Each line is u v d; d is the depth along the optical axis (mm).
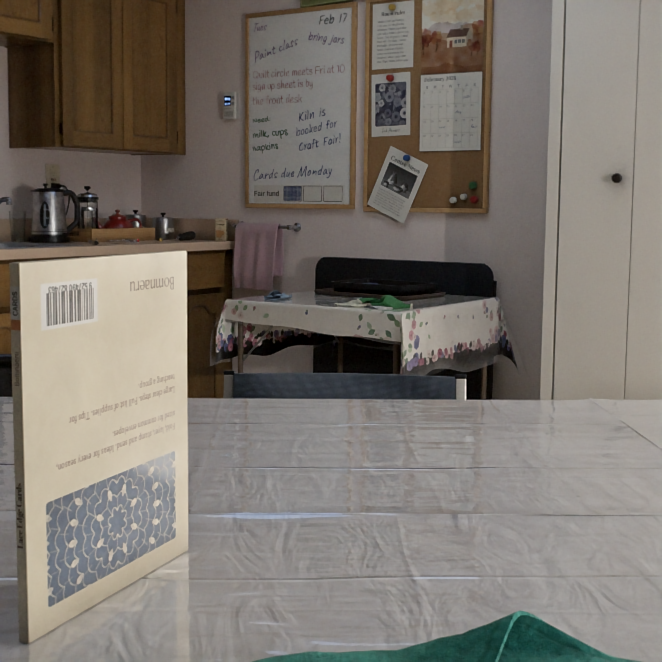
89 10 4670
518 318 4366
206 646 872
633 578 1041
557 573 1053
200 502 1290
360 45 4662
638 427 1746
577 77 3791
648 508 1283
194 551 1109
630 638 896
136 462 1007
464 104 4391
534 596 991
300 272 4947
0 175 4728
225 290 5134
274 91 4917
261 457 1522
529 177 4285
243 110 5046
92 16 4686
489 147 4360
